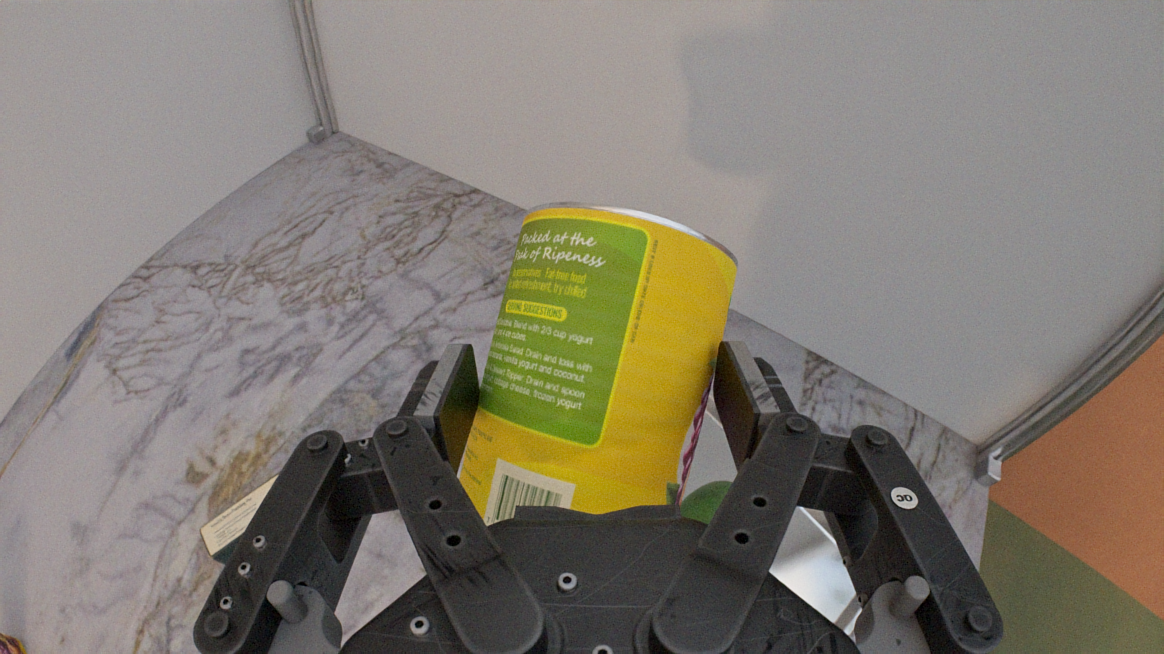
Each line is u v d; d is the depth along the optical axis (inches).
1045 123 11.00
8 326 15.14
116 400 18.39
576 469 4.93
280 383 20.46
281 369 20.91
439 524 2.98
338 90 30.06
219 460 17.78
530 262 5.54
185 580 14.40
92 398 18.13
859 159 16.46
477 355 22.51
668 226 5.10
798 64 15.27
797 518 18.95
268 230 26.45
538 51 20.59
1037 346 16.22
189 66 20.68
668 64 18.03
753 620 2.54
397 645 2.41
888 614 2.65
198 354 20.76
